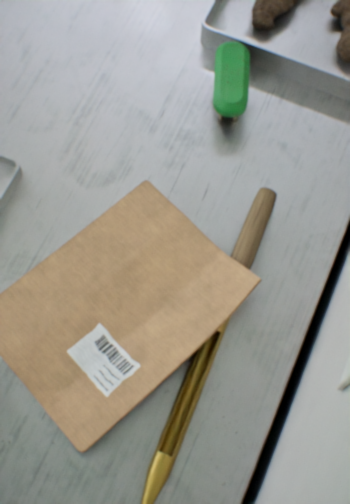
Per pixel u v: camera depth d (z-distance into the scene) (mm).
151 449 779
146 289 842
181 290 842
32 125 927
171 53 976
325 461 468
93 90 950
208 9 955
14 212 880
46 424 785
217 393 803
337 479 408
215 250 854
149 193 890
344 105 952
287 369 816
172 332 810
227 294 813
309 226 884
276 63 949
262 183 905
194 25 995
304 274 860
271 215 888
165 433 764
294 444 654
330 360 646
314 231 882
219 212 888
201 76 963
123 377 791
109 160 911
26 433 781
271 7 972
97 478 766
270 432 937
